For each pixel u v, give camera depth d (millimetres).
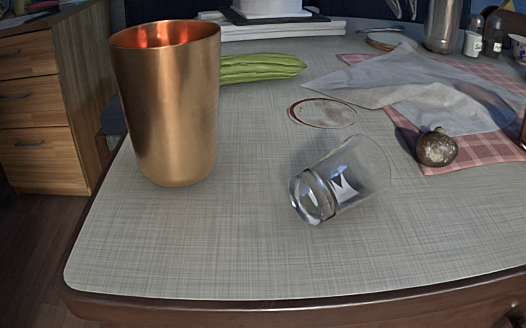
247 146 327
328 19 631
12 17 1184
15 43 1003
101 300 185
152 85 214
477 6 1515
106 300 185
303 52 566
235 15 646
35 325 858
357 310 190
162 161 248
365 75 478
